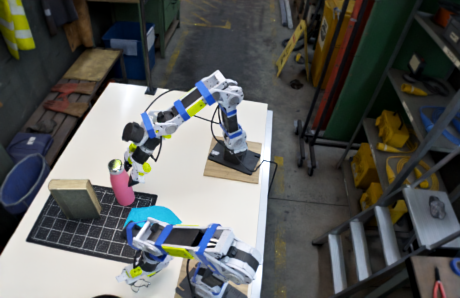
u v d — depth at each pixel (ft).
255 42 12.372
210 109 5.183
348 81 6.349
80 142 4.427
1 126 5.484
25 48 5.230
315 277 5.970
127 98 5.207
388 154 5.978
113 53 8.246
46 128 5.945
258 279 3.314
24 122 6.204
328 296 5.710
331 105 7.209
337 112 7.032
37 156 4.494
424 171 5.747
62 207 3.365
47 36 6.552
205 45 11.839
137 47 8.967
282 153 8.238
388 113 6.254
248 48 11.964
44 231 3.399
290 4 15.910
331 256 5.644
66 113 6.417
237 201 3.990
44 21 6.330
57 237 3.371
